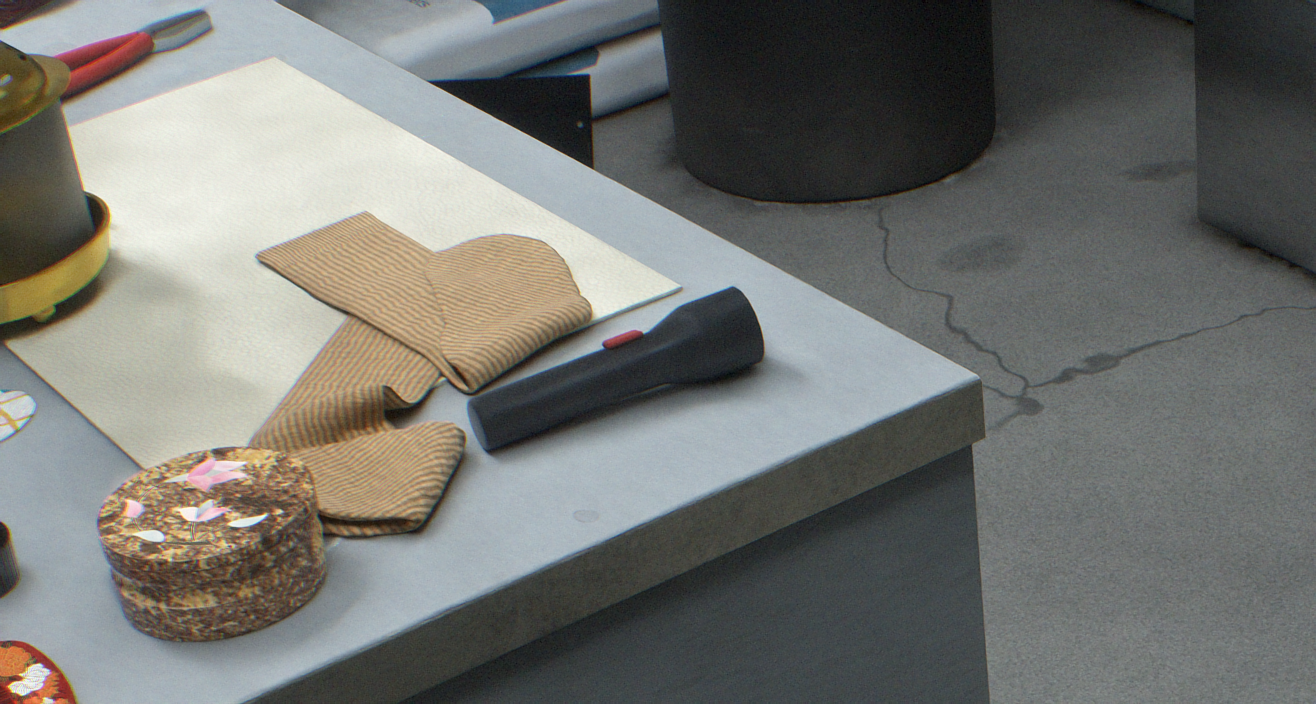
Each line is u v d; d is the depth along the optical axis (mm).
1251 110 3407
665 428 1366
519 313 1447
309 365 1420
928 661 1483
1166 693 2705
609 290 1489
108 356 1448
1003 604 2842
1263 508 2985
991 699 2703
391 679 1229
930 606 1466
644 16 3874
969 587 1480
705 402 1387
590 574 1283
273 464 1259
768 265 1514
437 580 1256
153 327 1475
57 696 1178
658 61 3919
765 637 1395
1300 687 2709
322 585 1255
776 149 3607
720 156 3653
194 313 1487
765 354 1428
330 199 1604
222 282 1517
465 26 3688
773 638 1399
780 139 3597
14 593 1258
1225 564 2895
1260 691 2704
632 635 1334
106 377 1428
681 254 1529
